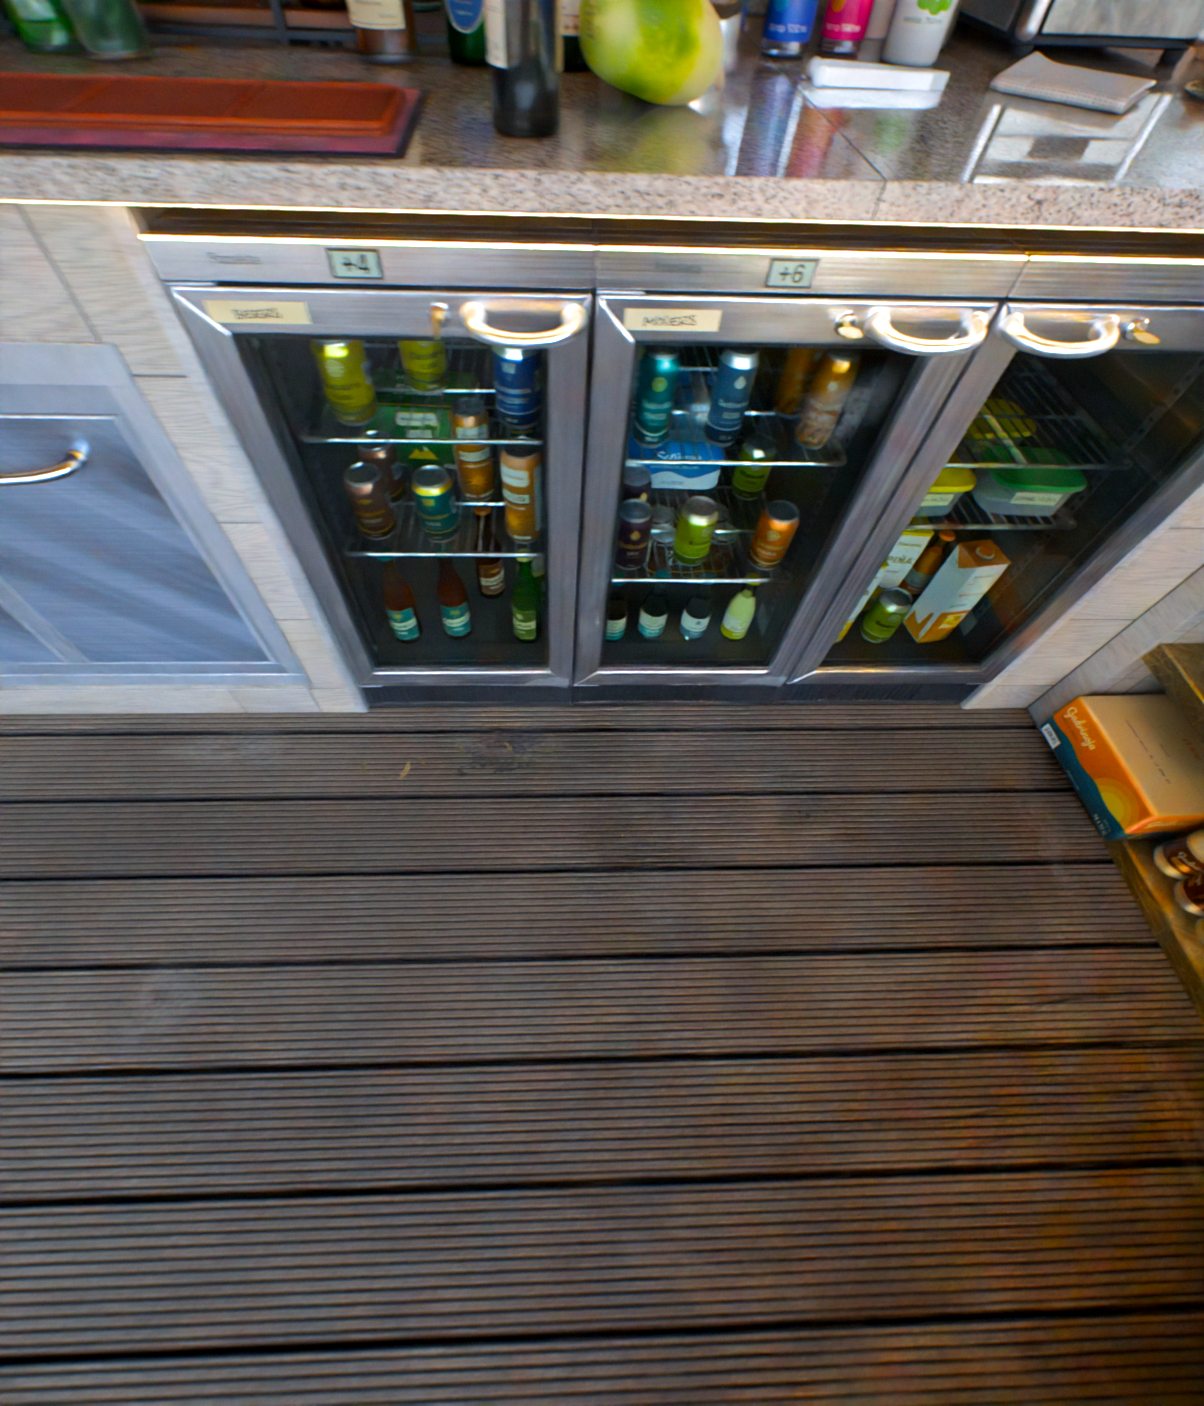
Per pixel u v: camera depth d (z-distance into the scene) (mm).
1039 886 1122
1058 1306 798
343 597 993
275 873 1102
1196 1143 904
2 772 1196
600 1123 898
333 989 990
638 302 627
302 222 599
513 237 592
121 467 781
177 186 522
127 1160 858
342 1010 973
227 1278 791
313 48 766
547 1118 901
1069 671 1232
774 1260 818
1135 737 1114
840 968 1030
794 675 1205
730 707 1332
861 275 611
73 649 1092
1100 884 1127
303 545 891
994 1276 815
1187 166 580
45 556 904
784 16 777
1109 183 544
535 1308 785
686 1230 831
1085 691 1201
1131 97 721
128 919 1045
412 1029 960
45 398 704
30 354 659
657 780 1225
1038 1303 800
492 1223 830
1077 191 541
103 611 1008
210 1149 867
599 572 952
